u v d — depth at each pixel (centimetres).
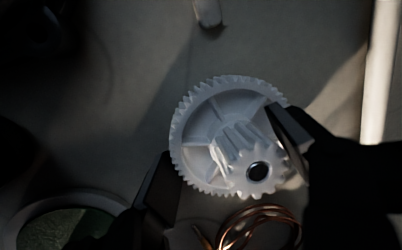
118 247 5.4
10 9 6.5
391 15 9.6
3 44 7.6
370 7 11.0
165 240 7.2
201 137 10.5
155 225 7.0
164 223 7.5
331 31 11.1
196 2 8.7
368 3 10.9
